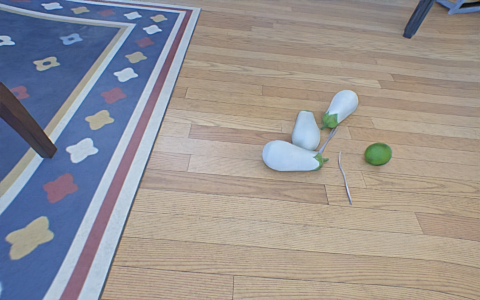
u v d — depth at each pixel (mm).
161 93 857
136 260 519
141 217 579
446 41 1357
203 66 994
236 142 753
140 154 685
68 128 720
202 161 696
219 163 696
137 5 1279
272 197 643
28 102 772
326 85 987
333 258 559
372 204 658
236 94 901
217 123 797
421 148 809
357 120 869
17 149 659
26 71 865
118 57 969
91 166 647
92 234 539
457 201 689
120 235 543
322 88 972
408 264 565
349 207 646
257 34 1208
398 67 1131
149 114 787
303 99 918
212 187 645
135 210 588
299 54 1123
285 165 654
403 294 524
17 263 494
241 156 720
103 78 879
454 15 1604
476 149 830
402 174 732
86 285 477
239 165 698
